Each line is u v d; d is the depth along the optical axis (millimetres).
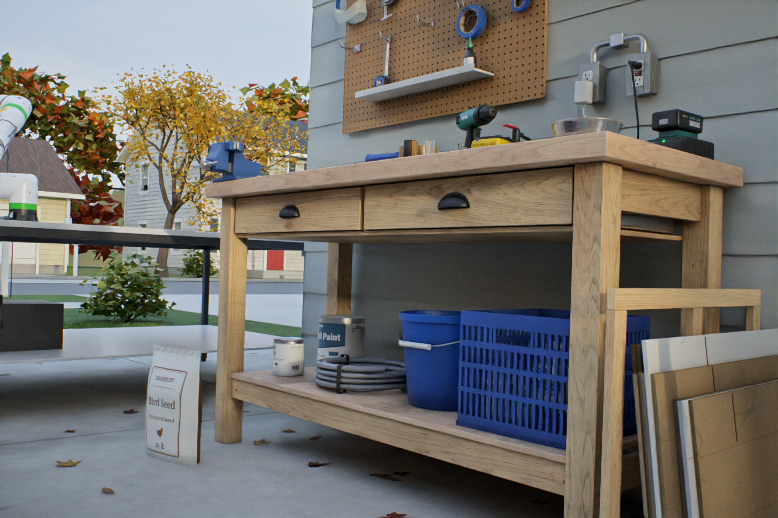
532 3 2315
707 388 1447
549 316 2012
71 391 3449
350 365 2229
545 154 1523
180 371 2307
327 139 3137
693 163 1653
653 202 1650
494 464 1687
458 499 2020
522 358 1679
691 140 1724
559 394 1657
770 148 1792
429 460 2426
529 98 2314
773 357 1681
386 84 2729
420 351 2000
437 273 2630
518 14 2356
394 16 2800
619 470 1370
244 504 1919
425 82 2539
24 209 3800
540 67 2286
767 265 1792
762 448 1523
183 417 2270
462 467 2351
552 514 1913
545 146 1524
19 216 3785
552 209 1575
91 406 3117
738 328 1841
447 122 2615
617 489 1367
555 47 2279
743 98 1842
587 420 1482
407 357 2053
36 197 3861
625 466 1587
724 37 1881
